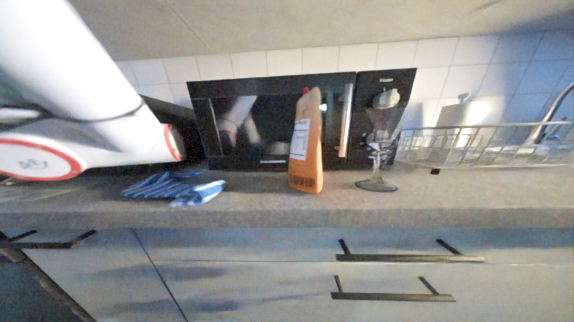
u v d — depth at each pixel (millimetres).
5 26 86
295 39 540
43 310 375
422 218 183
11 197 267
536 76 599
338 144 339
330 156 351
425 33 535
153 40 516
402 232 241
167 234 266
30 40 94
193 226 204
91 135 169
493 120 669
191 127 530
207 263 293
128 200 234
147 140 197
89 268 316
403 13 440
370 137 317
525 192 207
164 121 415
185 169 460
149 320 396
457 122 559
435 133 622
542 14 465
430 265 269
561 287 277
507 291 288
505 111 653
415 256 210
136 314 386
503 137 695
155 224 205
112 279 329
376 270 280
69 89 121
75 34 107
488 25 506
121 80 146
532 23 504
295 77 291
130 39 506
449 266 268
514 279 274
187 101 692
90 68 121
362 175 321
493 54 577
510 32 550
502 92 625
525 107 643
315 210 185
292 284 308
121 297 357
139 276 320
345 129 285
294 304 337
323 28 490
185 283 323
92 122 149
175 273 310
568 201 179
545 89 615
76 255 301
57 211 205
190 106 700
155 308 370
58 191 291
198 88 305
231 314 366
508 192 210
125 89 151
